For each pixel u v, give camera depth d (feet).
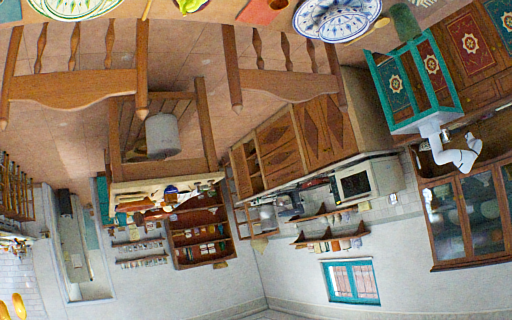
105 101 7.417
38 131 7.357
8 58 1.432
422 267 9.410
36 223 11.738
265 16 2.293
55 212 14.863
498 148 7.126
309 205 14.098
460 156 5.989
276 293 17.197
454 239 7.630
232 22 2.299
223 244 17.172
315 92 3.126
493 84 5.869
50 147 8.867
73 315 11.324
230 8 2.114
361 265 12.408
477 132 7.646
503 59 5.540
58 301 11.139
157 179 6.405
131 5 1.707
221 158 17.788
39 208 12.089
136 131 8.566
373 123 9.290
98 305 12.464
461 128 8.051
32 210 11.771
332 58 3.356
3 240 7.978
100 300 12.607
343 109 3.323
